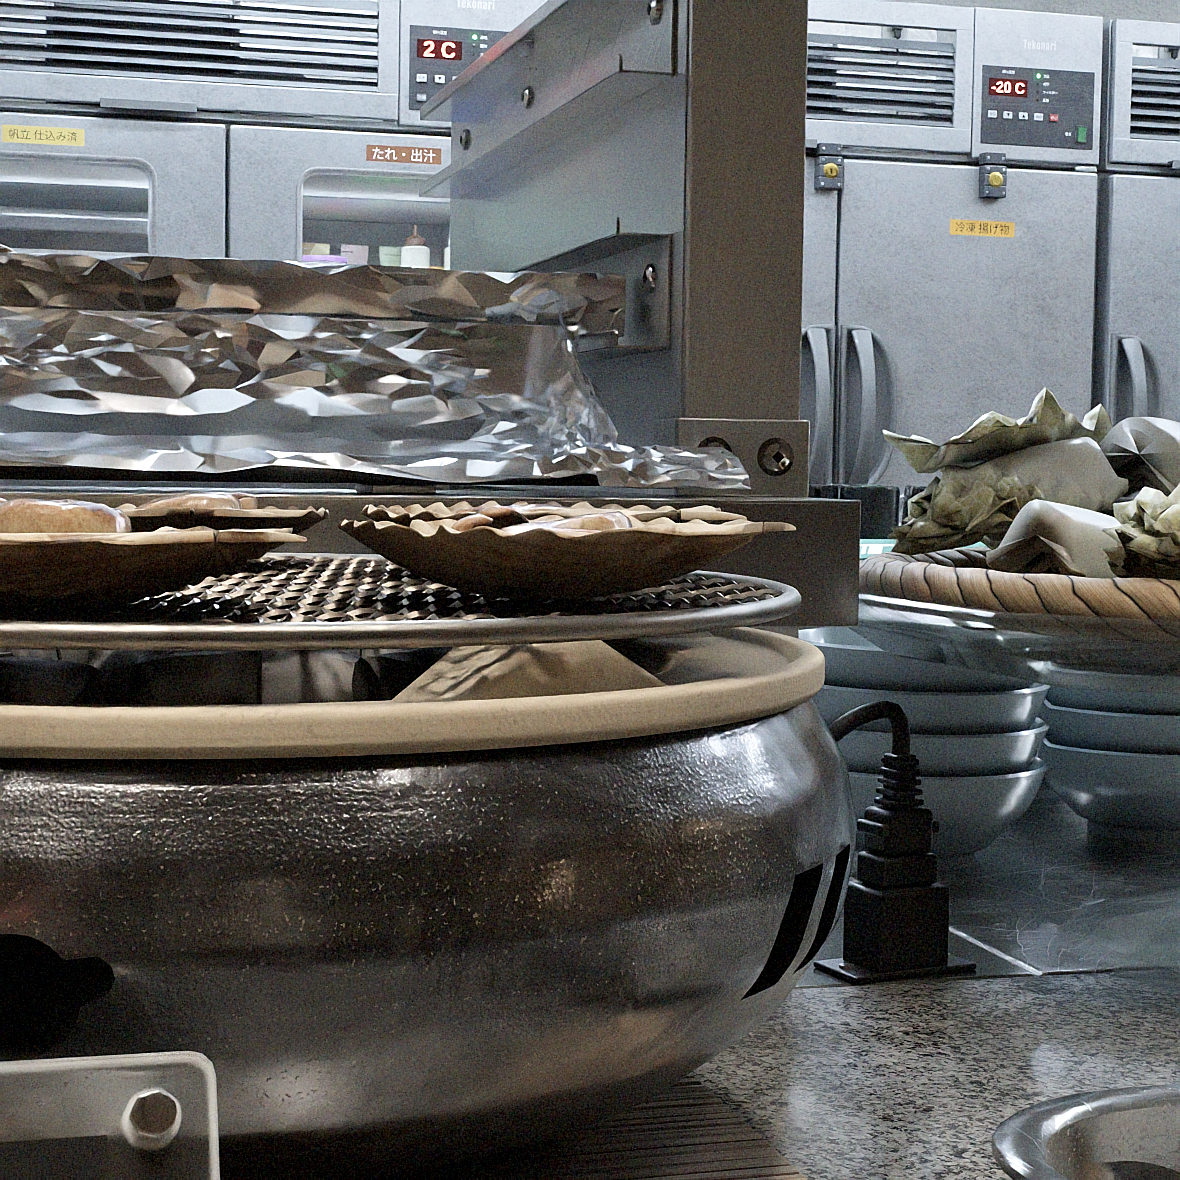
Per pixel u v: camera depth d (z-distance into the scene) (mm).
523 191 1090
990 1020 756
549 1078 432
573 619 434
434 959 404
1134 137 4568
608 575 471
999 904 957
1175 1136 544
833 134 4383
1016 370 4522
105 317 822
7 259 819
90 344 821
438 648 498
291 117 4111
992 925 913
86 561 416
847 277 4407
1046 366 4540
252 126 4067
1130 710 1096
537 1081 430
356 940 398
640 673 455
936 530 881
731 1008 466
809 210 4375
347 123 4140
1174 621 706
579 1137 540
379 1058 405
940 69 4453
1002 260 4497
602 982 426
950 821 1007
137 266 833
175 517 585
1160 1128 543
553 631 430
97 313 822
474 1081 420
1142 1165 489
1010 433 902
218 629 403
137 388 821
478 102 1177
